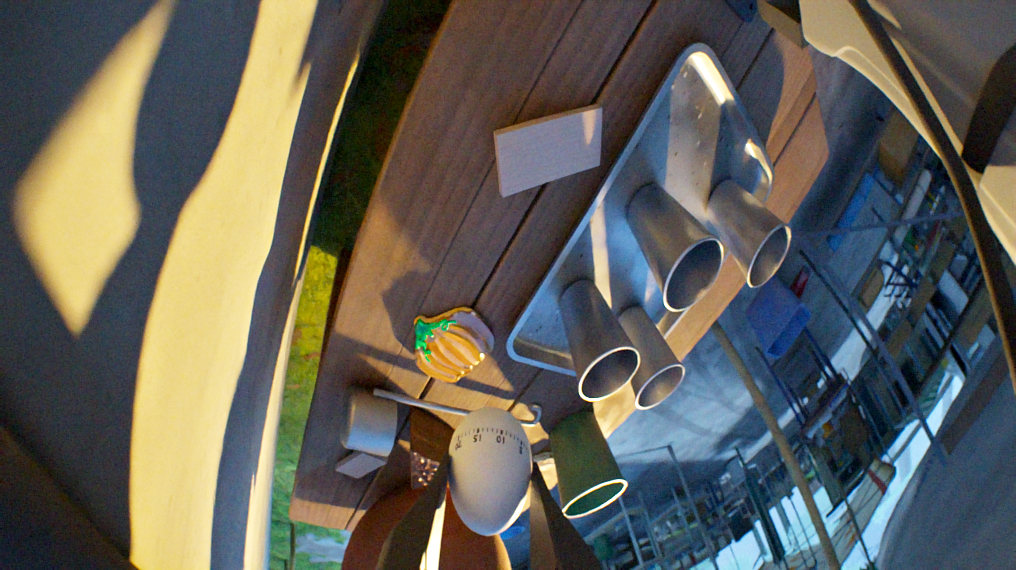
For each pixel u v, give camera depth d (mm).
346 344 371
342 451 492
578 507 555
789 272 2020
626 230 369
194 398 131
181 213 85
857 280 2749
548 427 579
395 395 409
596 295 372
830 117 1306
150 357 75
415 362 412
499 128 279
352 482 557
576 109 275
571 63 260
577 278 392
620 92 282
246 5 83
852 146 1477
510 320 408
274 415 1084
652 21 249
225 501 248
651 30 254
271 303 429
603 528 3551
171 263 84
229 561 270
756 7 238
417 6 809
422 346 384
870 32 65
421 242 322
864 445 7310
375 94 901
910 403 828
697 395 2645
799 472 1259
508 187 283
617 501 3842
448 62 241
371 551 441
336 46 314
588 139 286
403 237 315
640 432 2705
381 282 336
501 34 237
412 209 302
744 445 4652
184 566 106
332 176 1009
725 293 498
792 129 342
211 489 187
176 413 104
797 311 1992
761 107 316
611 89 279
